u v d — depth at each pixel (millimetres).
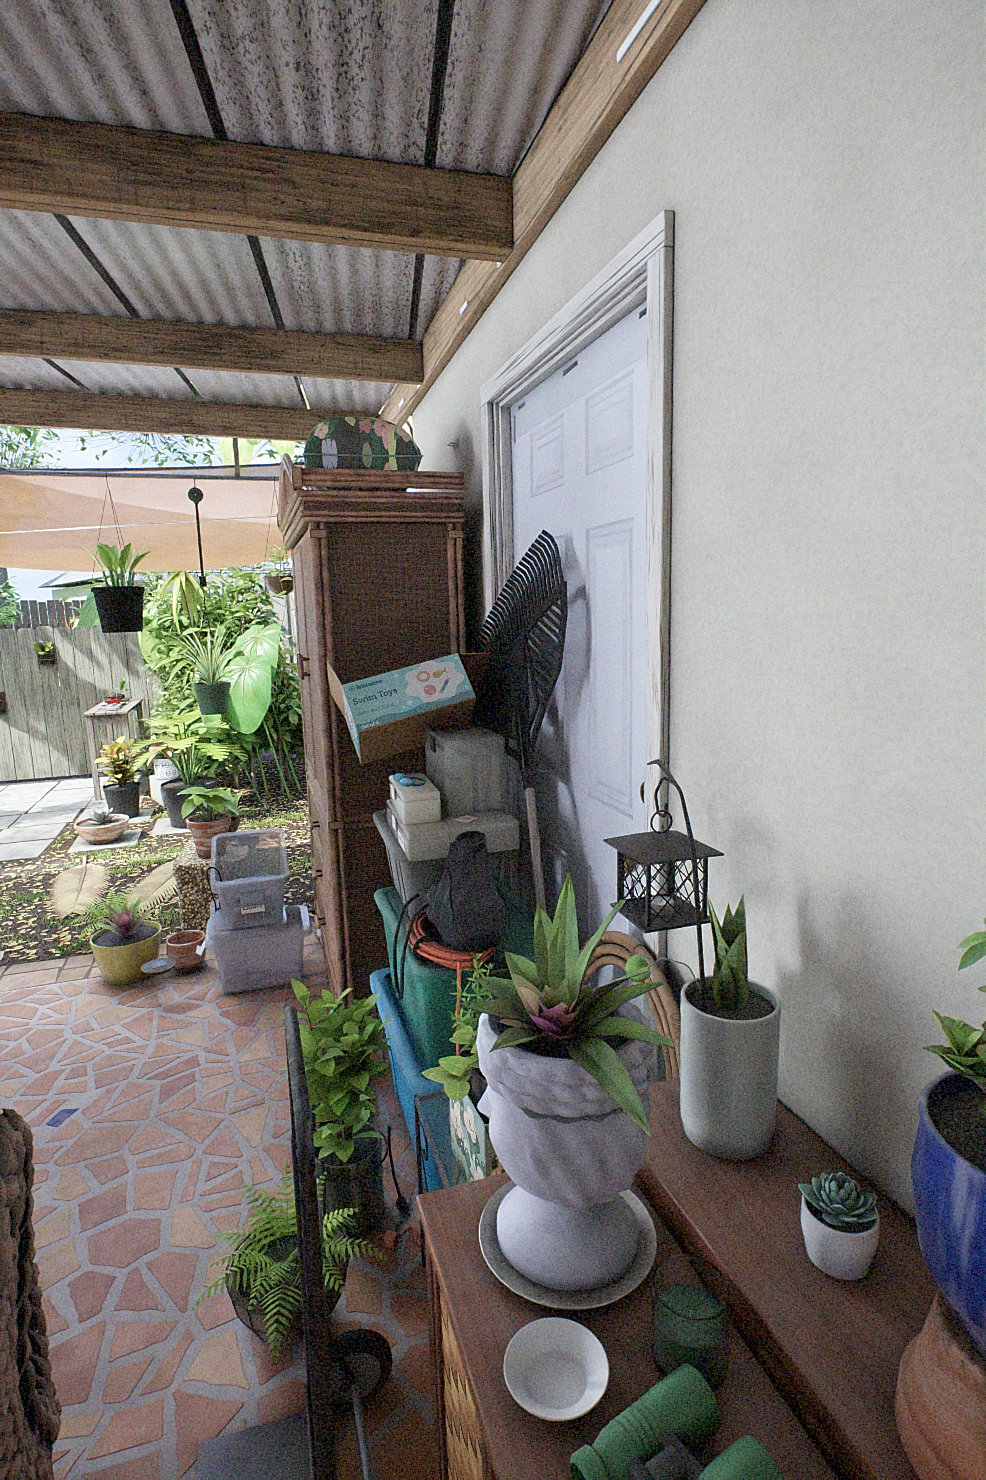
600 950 1654
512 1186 1054
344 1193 1775
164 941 3499
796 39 995
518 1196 979
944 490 836
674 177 1280
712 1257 909
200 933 3267
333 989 2836
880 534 924
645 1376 802
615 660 1718
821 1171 1031
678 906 1194
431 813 1948
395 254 2201
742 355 1146
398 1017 2089
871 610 946
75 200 1615
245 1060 2546
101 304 2438
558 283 1748
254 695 5545
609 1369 810
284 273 2284
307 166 1729
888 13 859
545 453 2015
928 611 867
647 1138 925
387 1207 1901
